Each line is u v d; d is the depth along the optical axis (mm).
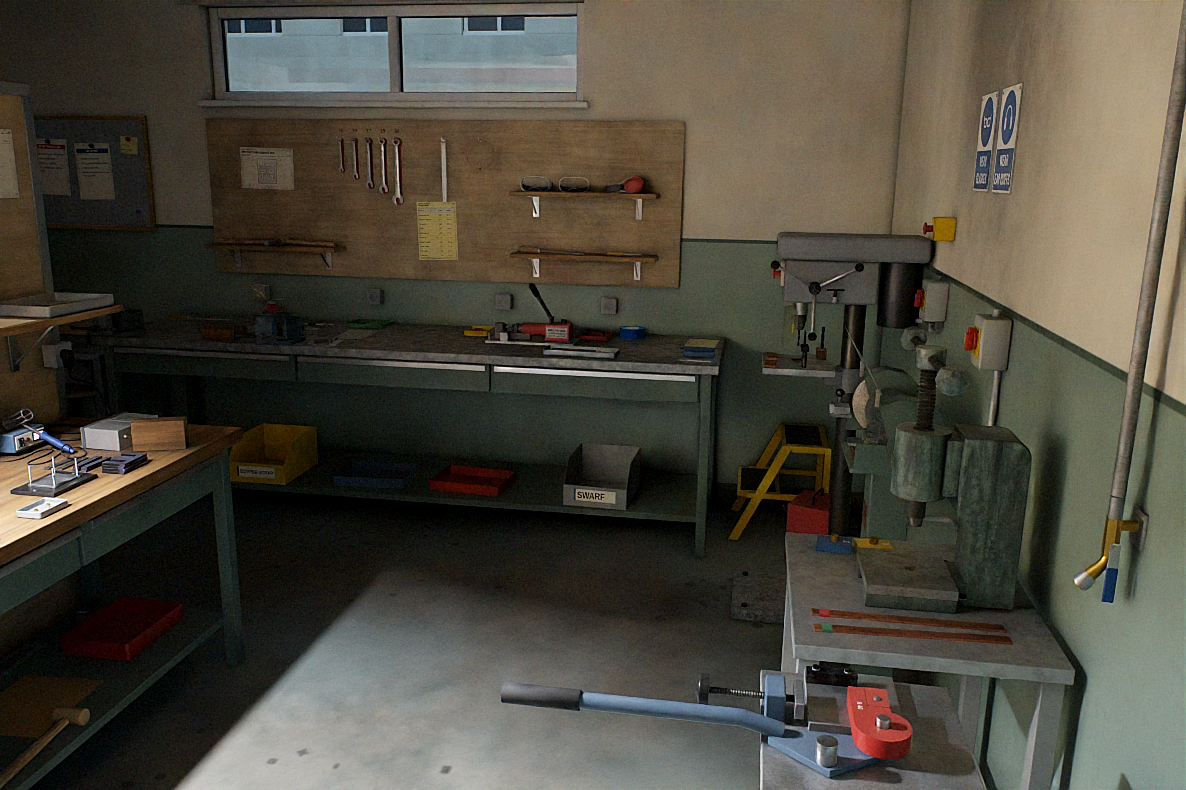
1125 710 1531
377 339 4505
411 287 4934
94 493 2497
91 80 4972
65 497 2464
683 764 2775
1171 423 1421
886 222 4467
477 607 3746
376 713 3010
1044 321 2062
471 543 4384
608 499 4334
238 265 5039
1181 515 1373
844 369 3517
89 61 4950
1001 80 2546
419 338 4548
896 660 1748
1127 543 1559
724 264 4638
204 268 5106
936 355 1866
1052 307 2012
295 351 4315
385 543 4369
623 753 2823
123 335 4467
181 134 4956
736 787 2675
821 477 4746
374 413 5132
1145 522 1485
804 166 4472
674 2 4404
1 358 2948
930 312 3102
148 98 4941
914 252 3333
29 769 2421
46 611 3198
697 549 4248
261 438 4939
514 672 3267
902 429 1922
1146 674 1461
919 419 1918
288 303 5070
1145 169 1566
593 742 2875
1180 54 1348
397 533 4490
